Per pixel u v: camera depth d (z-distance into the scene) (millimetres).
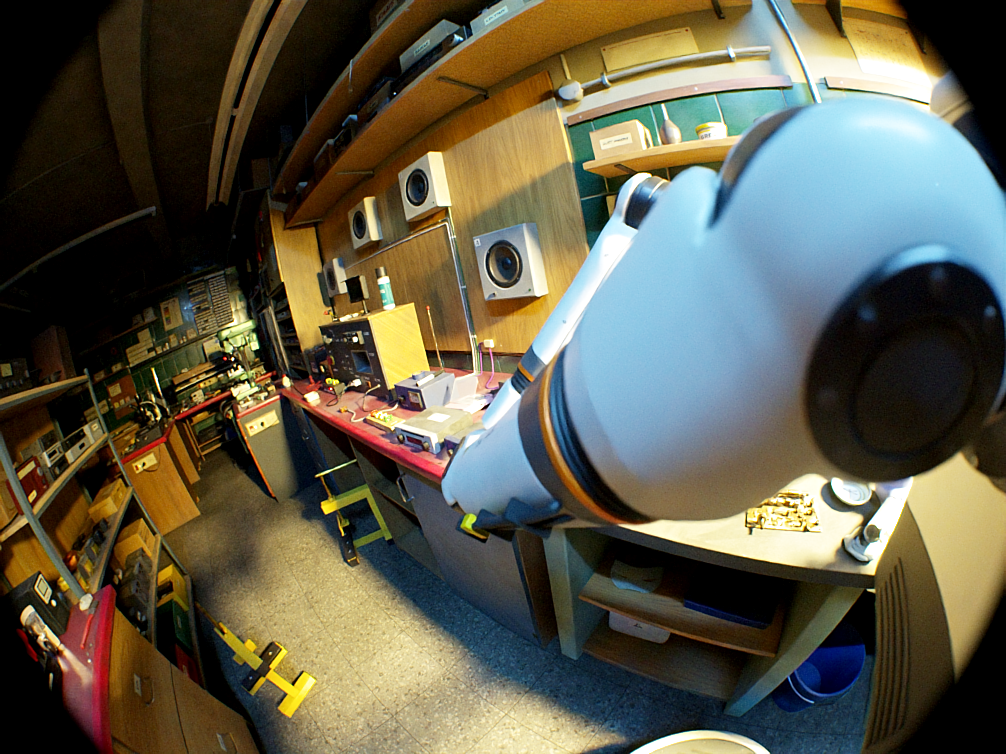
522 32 620
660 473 80
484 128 1039
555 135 894
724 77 506
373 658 1024
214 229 3320
